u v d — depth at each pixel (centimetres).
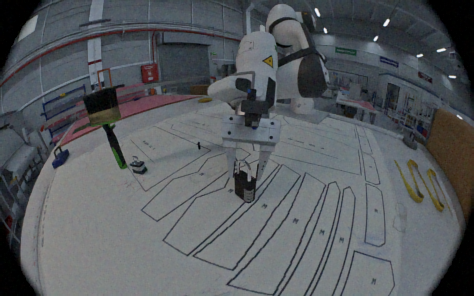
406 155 37.4
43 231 10.7
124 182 32.9
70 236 14.7
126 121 90.7
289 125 66.6
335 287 11.2
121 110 137.7
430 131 37.0
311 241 19.1
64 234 14.2
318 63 22.9
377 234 16.1
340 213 22.9
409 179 25.3
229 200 28.7
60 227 15.1
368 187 27.3
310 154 43.1
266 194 29.8
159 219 24.0
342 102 182.2
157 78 498.2
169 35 441.4
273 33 34.4
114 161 42.3
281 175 35.0
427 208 13.5
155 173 36.8
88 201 24.9
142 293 11.2
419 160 32.3
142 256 16.8
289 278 14.4
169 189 31.5
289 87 28.3
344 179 31.4
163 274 14.8
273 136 24.7
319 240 19.0
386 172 30.8
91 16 178.3
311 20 36.0
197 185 32.8
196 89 517.5
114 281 11.3
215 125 68.5
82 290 6.5
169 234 21.4
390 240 13.7
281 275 15.0
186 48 557.2
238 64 25.3
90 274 10.2
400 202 20.0
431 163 27.8
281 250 18.6
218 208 27.0
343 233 18.9
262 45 22.8
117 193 29.0
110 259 14.5
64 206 20.9
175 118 83.8
